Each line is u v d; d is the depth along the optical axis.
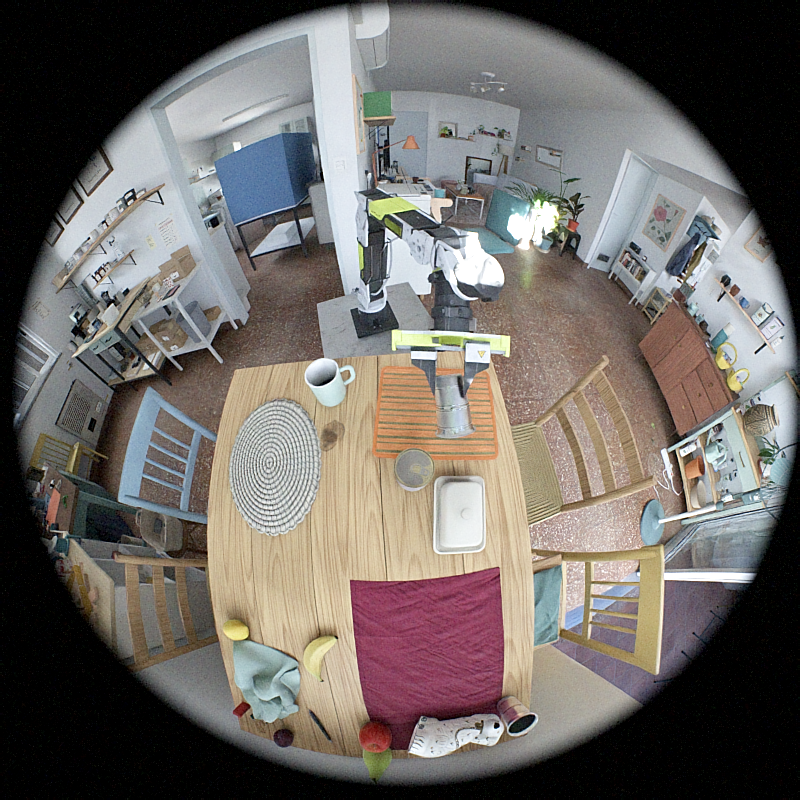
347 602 0.360
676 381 1.099
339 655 0.280
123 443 1.169
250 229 2.745
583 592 0.790
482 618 0.334
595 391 1.487
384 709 0.186
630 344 1.785
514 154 2.992
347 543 0.431
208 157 1.891
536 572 0.592
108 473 0.971
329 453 0.532
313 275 2.166
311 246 2.553
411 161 3.403
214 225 1.329
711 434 0.786
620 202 1.523
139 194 0.410
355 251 1.435
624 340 1.806
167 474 1.114
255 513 0.439
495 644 0.291
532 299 1.993
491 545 0.426
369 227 0.454
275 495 0.466
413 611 0.353
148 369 1.318
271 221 3.429
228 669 0.182
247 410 0.584
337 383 0.537
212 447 1.261
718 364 0.647
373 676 0.251
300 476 0.495
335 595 0.367
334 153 0.809
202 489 1.107
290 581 0.373
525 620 0.317
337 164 0.871
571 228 2.245
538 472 0.784
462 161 3.368
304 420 0.564
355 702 0.196
